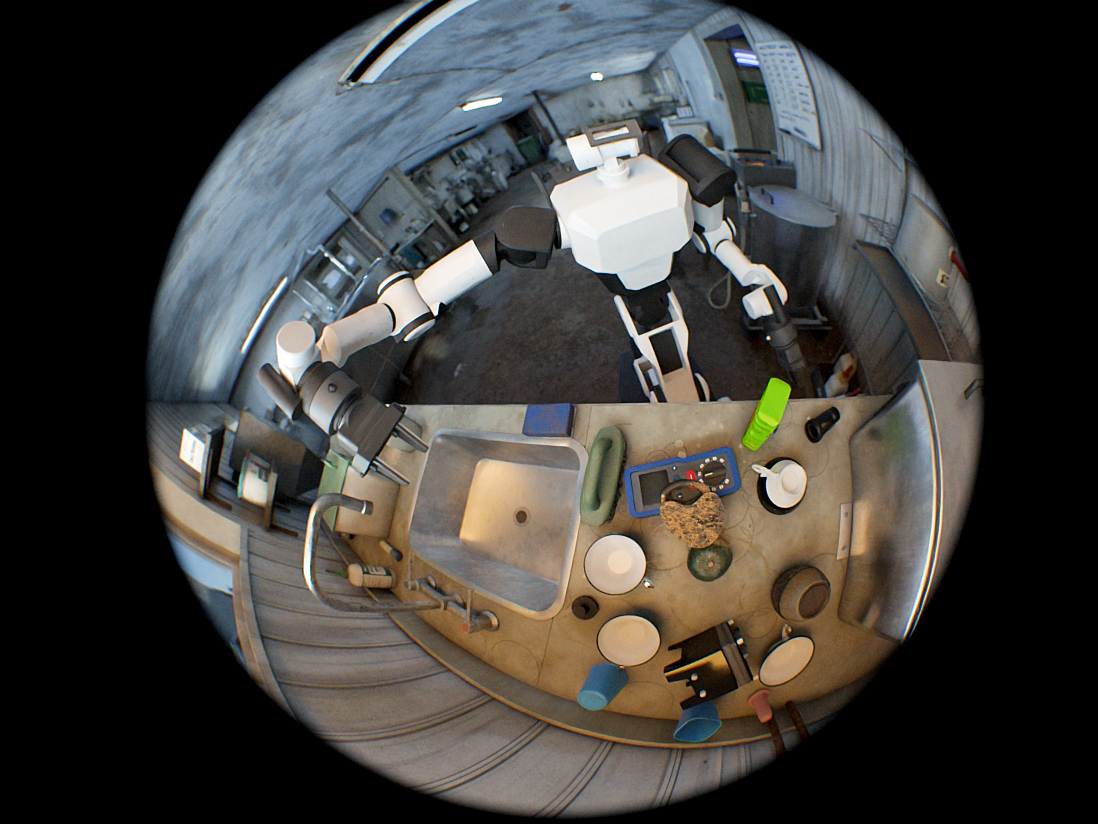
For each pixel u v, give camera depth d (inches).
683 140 13.28
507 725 6.68
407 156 106.23
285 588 8.89
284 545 15.21
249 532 10.76
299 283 104.34
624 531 16.24
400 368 93.96
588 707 7.50
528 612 15.48
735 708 5.13
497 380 81.89
